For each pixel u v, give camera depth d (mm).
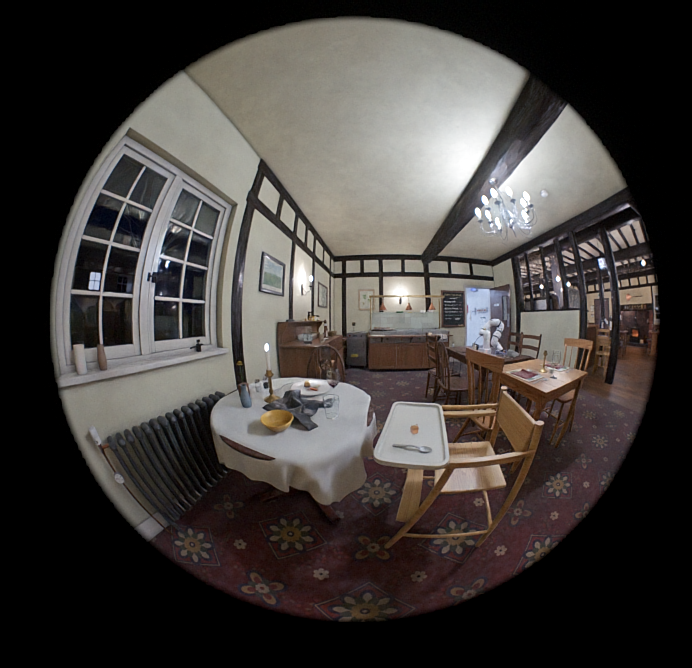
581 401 748
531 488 334
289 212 1947
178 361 620
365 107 661
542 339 2157
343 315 4474
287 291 2084
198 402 682
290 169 1385
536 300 2450
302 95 485
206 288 957
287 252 2023
